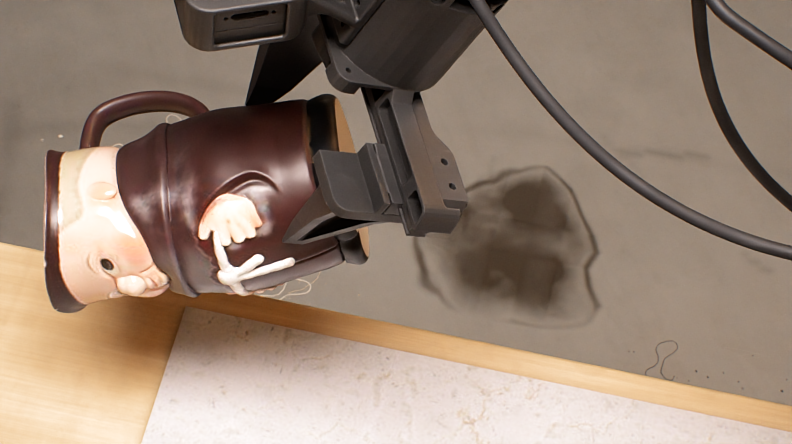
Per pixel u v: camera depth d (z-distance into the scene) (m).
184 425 0.969
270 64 0.854
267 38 0.733
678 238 1.964
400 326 1.004
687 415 0.977
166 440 0.965
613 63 2.076
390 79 0.770
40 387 0.982
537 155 2.014
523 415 0.975
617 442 0.968
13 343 0.994
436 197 0.756
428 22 0.746
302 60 0.859
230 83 2.054
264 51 0.849
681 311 1.921
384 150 0.774
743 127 2.036
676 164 2.011
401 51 0.758
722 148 2.022
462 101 2.047
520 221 1.970
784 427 0.977
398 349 0.996
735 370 1.888
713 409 0.981
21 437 0.967
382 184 0.763
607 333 1.906
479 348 0.997
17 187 1.983
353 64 0.769
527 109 2.043
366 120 2.033
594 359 1.891
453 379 0.985
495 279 1.935
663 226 1.971
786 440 0.970
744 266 1.948
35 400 0.978
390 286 1.930
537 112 2.042
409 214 0.757
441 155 0.781
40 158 2.001
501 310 1.918
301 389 0.981
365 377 0.985
